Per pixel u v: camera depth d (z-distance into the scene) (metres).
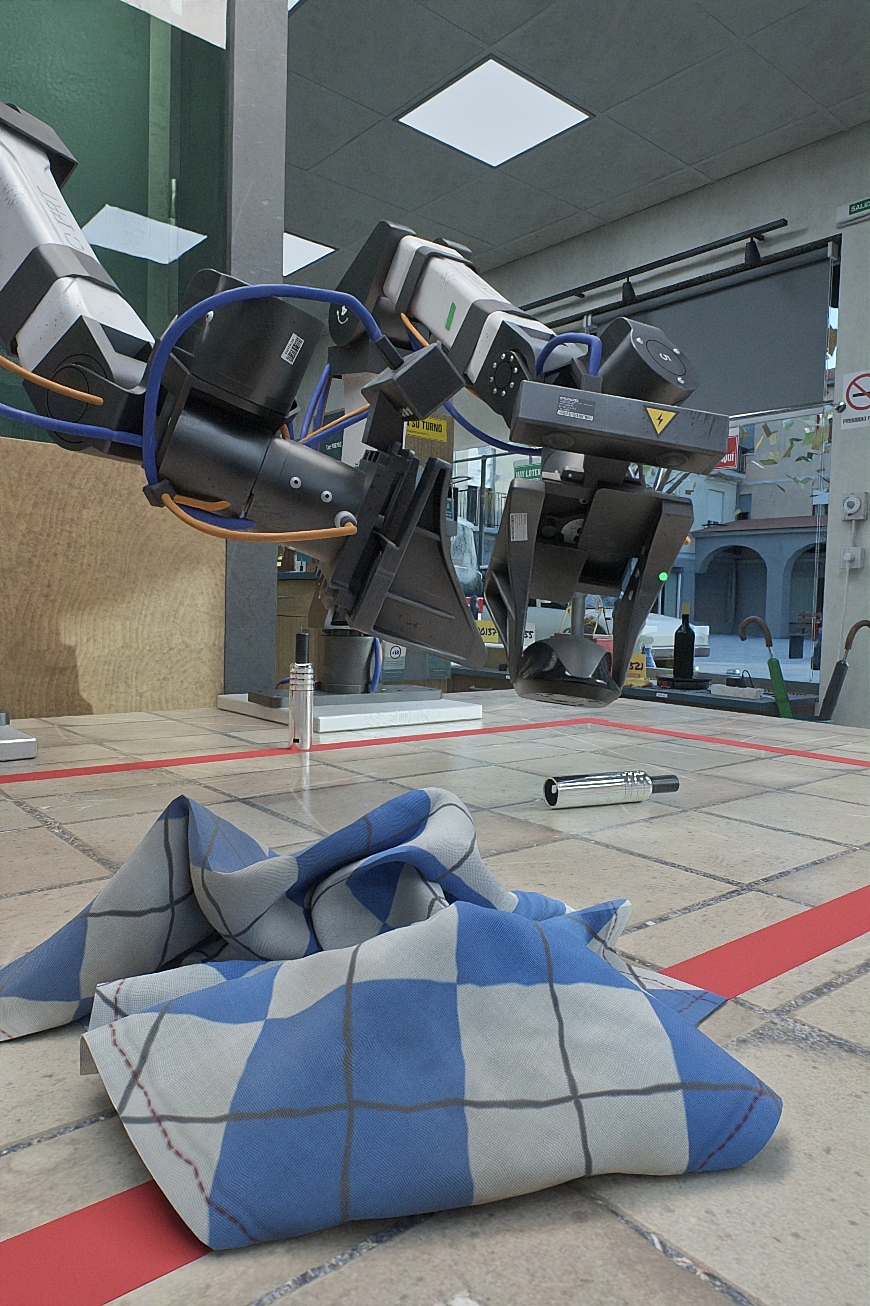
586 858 0.410
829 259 3.627
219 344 0.441
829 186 3.539
